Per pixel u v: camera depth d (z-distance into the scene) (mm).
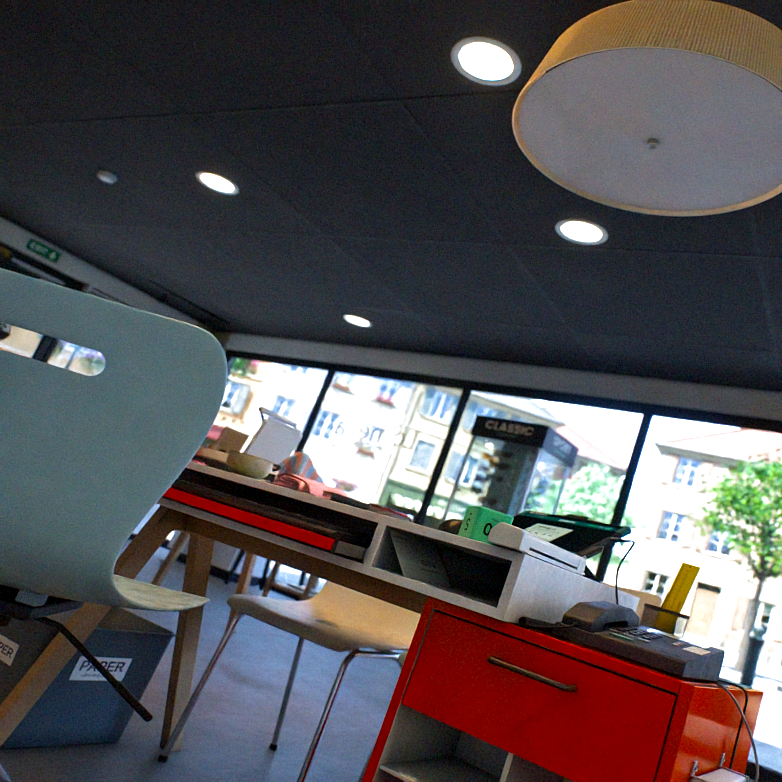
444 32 2514
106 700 1804
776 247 3206
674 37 1331
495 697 1030
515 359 5944
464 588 1444
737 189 1679
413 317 5664
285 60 2937
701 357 4714
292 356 7427
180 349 856
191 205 4759
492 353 5970
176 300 7391
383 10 2497
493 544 1087
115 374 847
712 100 1427
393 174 3578
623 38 1367
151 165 4328
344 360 7036
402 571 1169
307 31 2722
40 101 3939
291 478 1471
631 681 952
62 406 841
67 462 840
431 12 2440
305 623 1815
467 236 4004
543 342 5336
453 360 6376
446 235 4070
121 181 4712
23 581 867
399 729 1105
